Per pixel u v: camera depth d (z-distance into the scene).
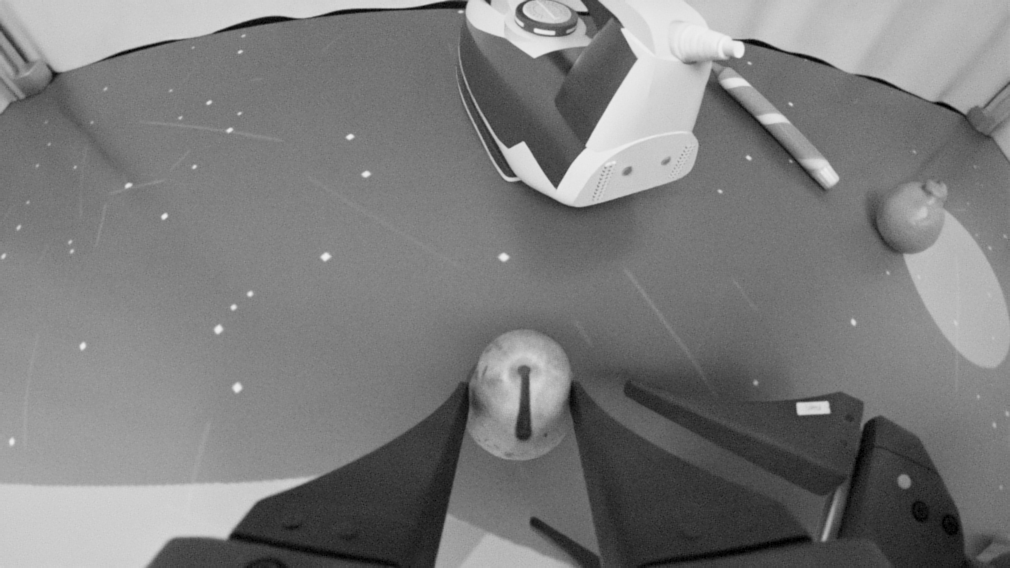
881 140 0.406
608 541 0.083
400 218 0.294
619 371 0.254
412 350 0.252
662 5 0.172
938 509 0.095
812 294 0.289
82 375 0.219
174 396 0.223
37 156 0.313
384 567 0.059
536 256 0.287
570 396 0.166
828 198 0.341
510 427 0.149
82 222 0.277
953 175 0.403
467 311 0.266
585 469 0.122
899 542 0.093
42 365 0.217
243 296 0.259
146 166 0.308
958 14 0.353
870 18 0.395
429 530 0.086
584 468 0.124
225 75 0.368
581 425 0.134
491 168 0.320
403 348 0.252
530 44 0.265
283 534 0.069
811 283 0.294
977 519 0.201
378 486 0.090
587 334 0.264
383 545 0.070
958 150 0.440
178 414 0.219
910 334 0.279
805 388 0.253
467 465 0.224
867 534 0.099
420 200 0.302
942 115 0.485
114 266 0.261
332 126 0.333
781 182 0.343
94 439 0.202
